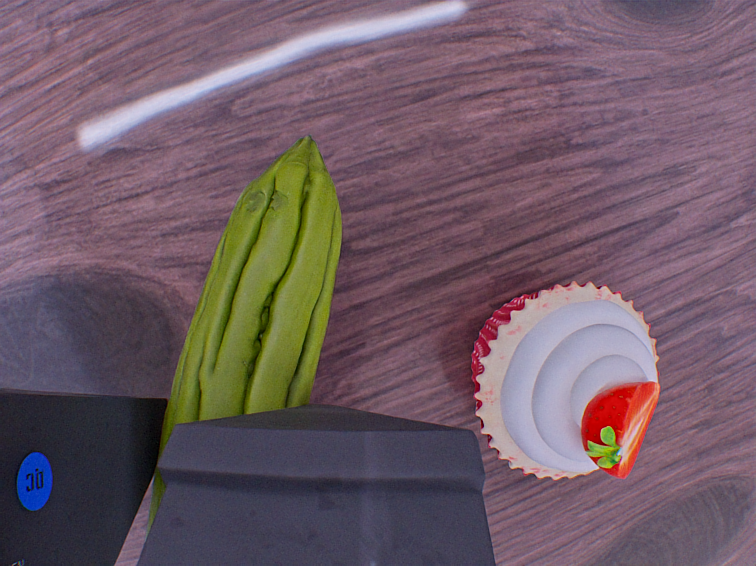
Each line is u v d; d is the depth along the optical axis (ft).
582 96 0.610
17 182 0.574
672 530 0.681
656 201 0.629
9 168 0.572
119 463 0.319
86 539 0.259
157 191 0.590
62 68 0.564
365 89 0.594
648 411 0.433
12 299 0.588
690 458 0.670
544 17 0.597
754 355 0.662
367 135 0.599
